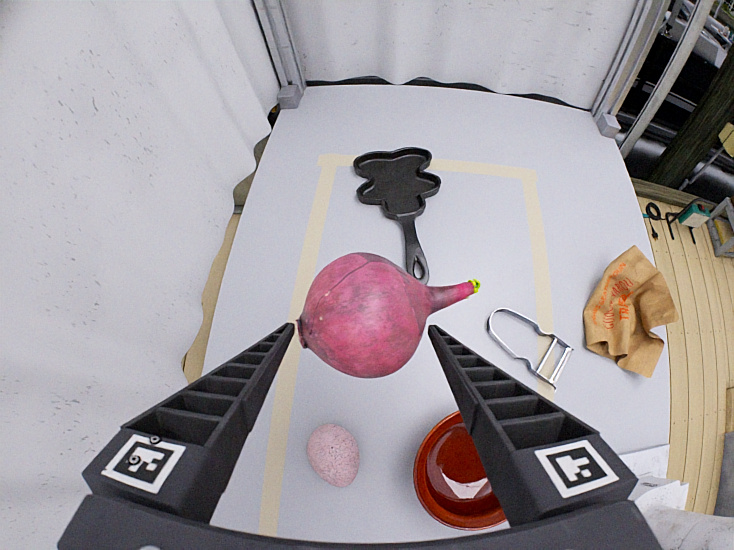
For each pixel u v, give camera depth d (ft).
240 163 1.685
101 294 0.845
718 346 3.069
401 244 1.541
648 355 1.147
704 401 2.820
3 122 0.375
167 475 0.190
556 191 1.600
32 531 0.345
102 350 0.866
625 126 5.181
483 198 1.608
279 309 1.465
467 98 1.922
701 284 3.489
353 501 1.127
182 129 1.191
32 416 0.519
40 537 0.362
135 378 0.982
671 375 3.087
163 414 0.276
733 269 3.479
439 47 1.754
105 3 0.548
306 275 1.518
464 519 0.885
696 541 0.353
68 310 0.719
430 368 1.317
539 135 1.766
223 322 1.460
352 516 1.100
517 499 0.208
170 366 1.292
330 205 1.656
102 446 0.771
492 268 1.461
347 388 1.312
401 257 1.516
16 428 0.440
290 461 1.205
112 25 0.617
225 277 1.549
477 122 1.826
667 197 3.971
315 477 1.175
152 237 1.126
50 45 0.414
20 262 0.516
